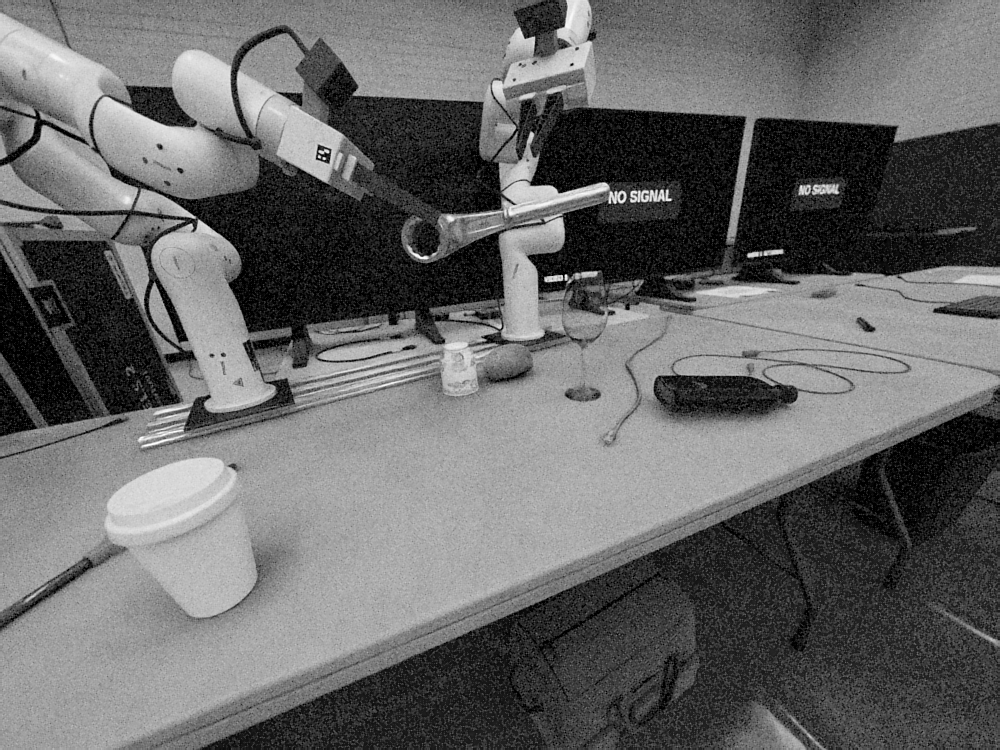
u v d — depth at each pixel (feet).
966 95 15.531
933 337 2.922
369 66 12.918
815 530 4.283
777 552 4.041
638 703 2.507
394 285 3.772
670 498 1.419
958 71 15.582
